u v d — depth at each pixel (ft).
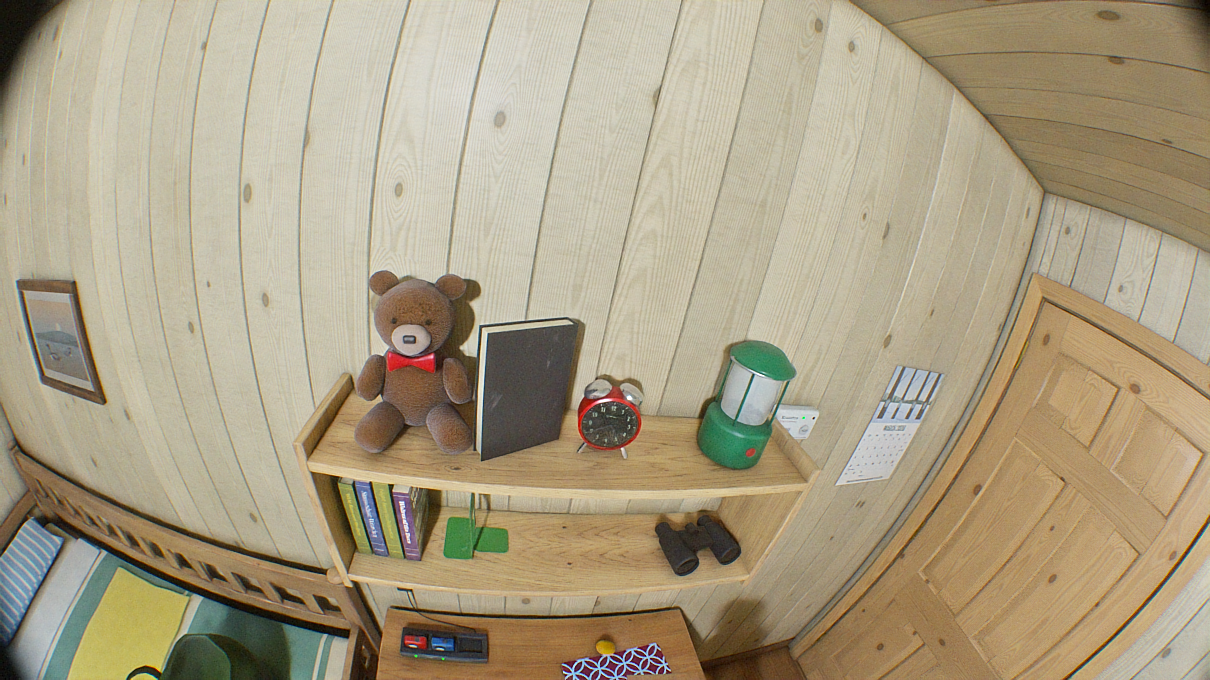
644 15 1.483
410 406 1.740
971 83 1.675
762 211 2.090
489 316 2.047
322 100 1.318
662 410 2.561
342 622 2.769
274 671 2.129
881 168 2.087
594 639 3.263
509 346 1.634
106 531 1.680
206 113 1.081
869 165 2.065
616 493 1.859
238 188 1.354
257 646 2.244
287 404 1.965
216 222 1.379
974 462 3.369
